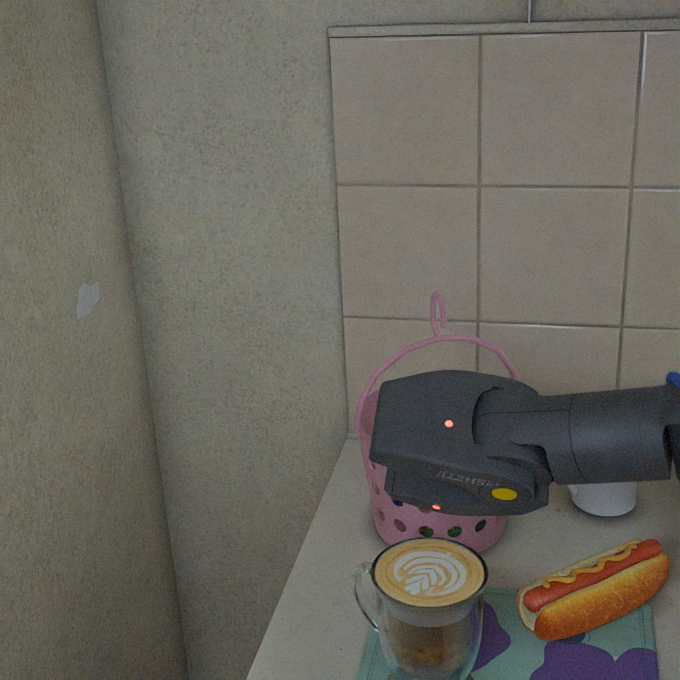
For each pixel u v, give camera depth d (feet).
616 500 3.268
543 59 3.201
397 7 3.254
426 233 3.515
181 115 3.555
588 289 3.475
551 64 3.202
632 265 3.408
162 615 4.290
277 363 3.879
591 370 3.592
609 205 3.343
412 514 3.079
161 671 4.306
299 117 3.469
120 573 3.848
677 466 2.238
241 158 3.573
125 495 3.863
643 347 3.518
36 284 3.137
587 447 2.238
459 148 3.371
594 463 2.244
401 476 2.535
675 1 3.076
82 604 3.542
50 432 3.264
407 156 3.419
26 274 3.076
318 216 3.601
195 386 3.999
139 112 3.584
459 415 2.355
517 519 3.338
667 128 3.206
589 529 3.267
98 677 3.695
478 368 3.688
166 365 3.988
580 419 2.256
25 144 3.038
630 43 3.127
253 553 4.276
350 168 3.479
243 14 3.367
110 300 3.662
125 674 3.934
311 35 3.348
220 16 3.386
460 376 2.414
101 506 3.660
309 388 3.894
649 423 2.185
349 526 3.346
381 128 3.400
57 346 3.286
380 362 3.756
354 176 3.487
